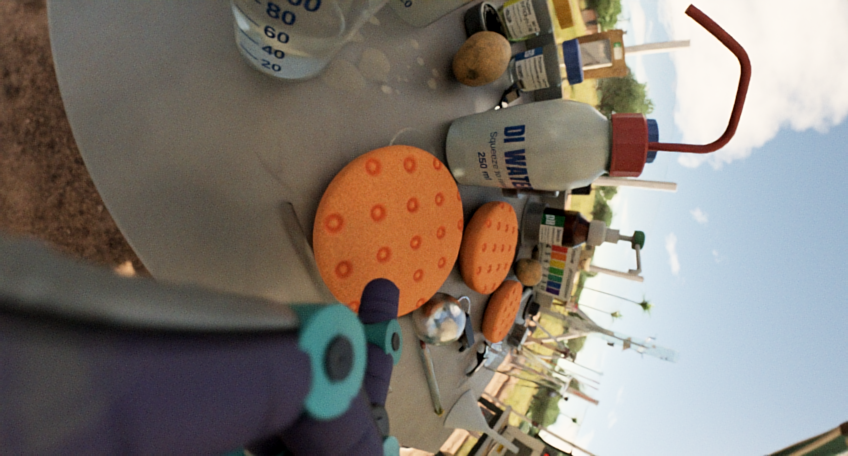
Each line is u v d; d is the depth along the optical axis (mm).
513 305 276
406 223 104
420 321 133
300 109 80
